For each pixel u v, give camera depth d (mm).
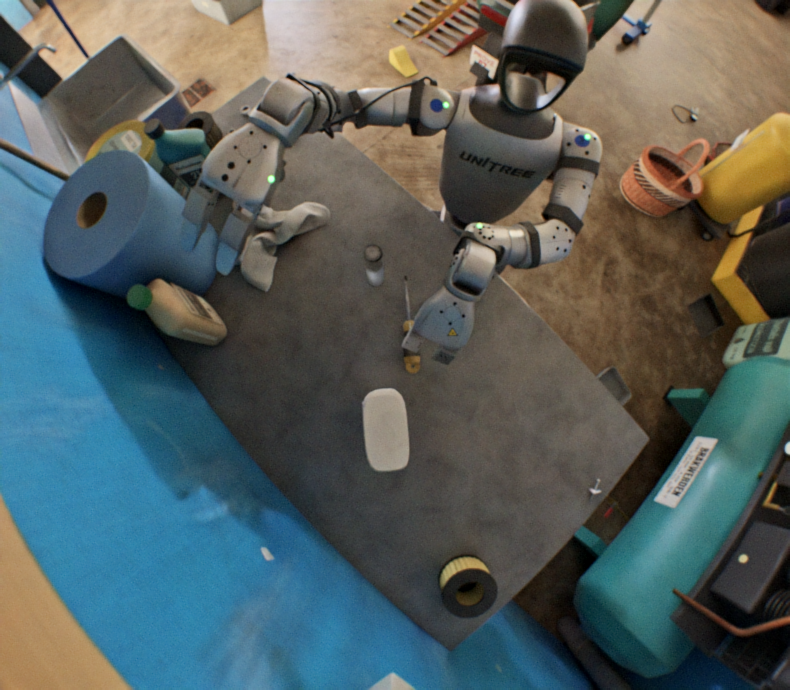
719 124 1842
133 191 446
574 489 602
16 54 755
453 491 607
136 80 1065
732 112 1877
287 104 312
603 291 1588
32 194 516
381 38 1932
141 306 442
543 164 506
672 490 1002
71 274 422
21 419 239
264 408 639
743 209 1327
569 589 1313
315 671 295
